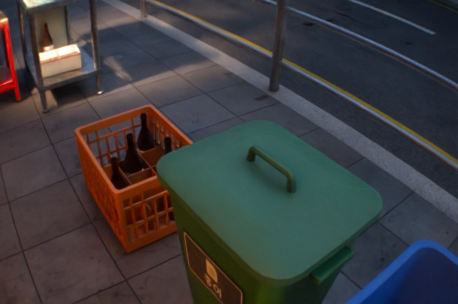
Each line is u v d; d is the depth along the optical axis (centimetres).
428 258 62.5
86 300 107.3
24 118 188.7
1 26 170.7
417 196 157.1
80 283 112.2
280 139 80.9
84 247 124.4
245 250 58.4
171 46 275.7
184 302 111.5
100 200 131.6
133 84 223.4
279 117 201.3
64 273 114.3
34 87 218.8
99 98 208.4
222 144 78.6
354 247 133.1
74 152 167.1
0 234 122.9
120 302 108.7
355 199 68.0
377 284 54.9
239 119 197.2
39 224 130.0
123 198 110.8
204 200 66.1
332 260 66.1
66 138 175.5
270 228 60.9
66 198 142.8
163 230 129.2
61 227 130.4
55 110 196.4
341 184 70.5
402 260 58.8
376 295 56.8
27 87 218.9
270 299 63.0
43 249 120.9
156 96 212.3
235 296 71.3
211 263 73.8
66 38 219.6
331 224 63.0
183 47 274.7
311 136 189.0
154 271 119.9
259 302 64.8
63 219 133.7
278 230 60.7
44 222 131.2
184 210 73.9
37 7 158.1
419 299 66.4
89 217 136.1
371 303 57.4
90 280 113.7
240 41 234.9
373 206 67.4
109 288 112.3
